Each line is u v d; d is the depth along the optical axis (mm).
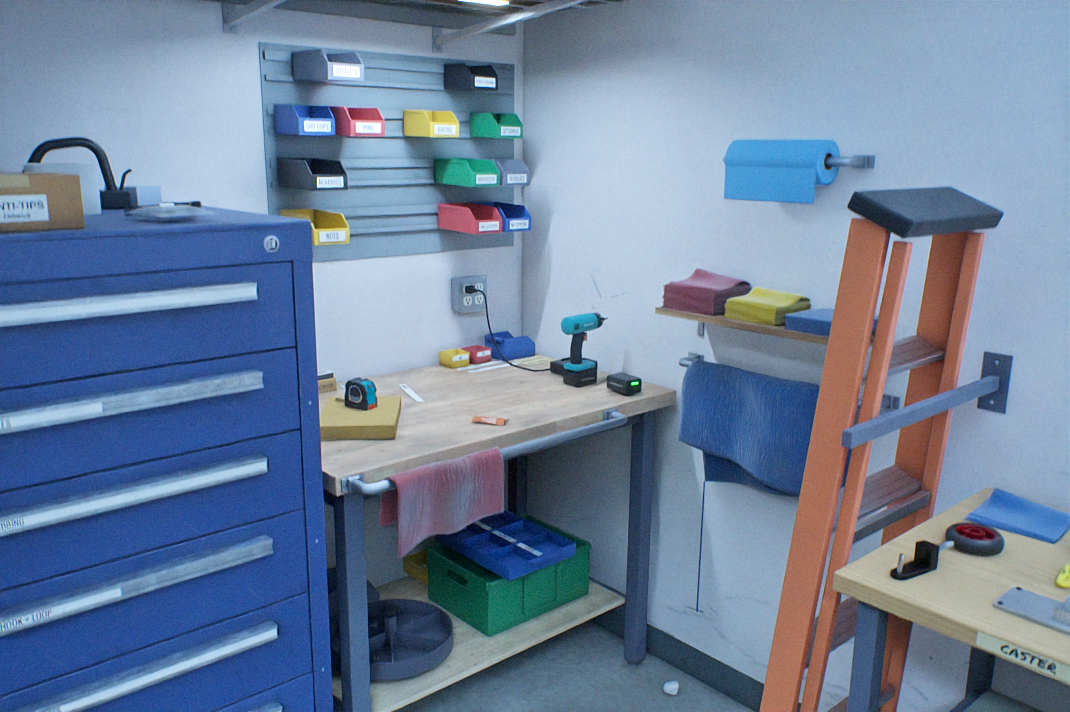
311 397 1808
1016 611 1437
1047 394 1883
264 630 1801
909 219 1515
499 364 2909
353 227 2634
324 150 2530
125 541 1612
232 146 2360
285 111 2357
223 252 1636
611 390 2608
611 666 2817
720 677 2678
